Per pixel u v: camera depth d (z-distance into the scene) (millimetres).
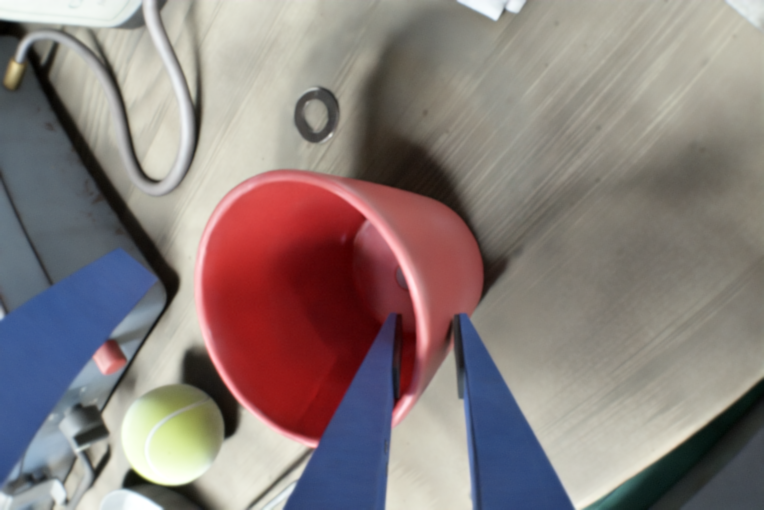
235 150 330
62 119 427
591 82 222
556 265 241
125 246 363
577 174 231
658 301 222
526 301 251
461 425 279
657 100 210
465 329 186
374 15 268
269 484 362
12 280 286
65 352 112
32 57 449
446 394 281
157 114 362
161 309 366
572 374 245
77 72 408
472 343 177
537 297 248
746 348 205
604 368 237
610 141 222
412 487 301
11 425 89
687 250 213
